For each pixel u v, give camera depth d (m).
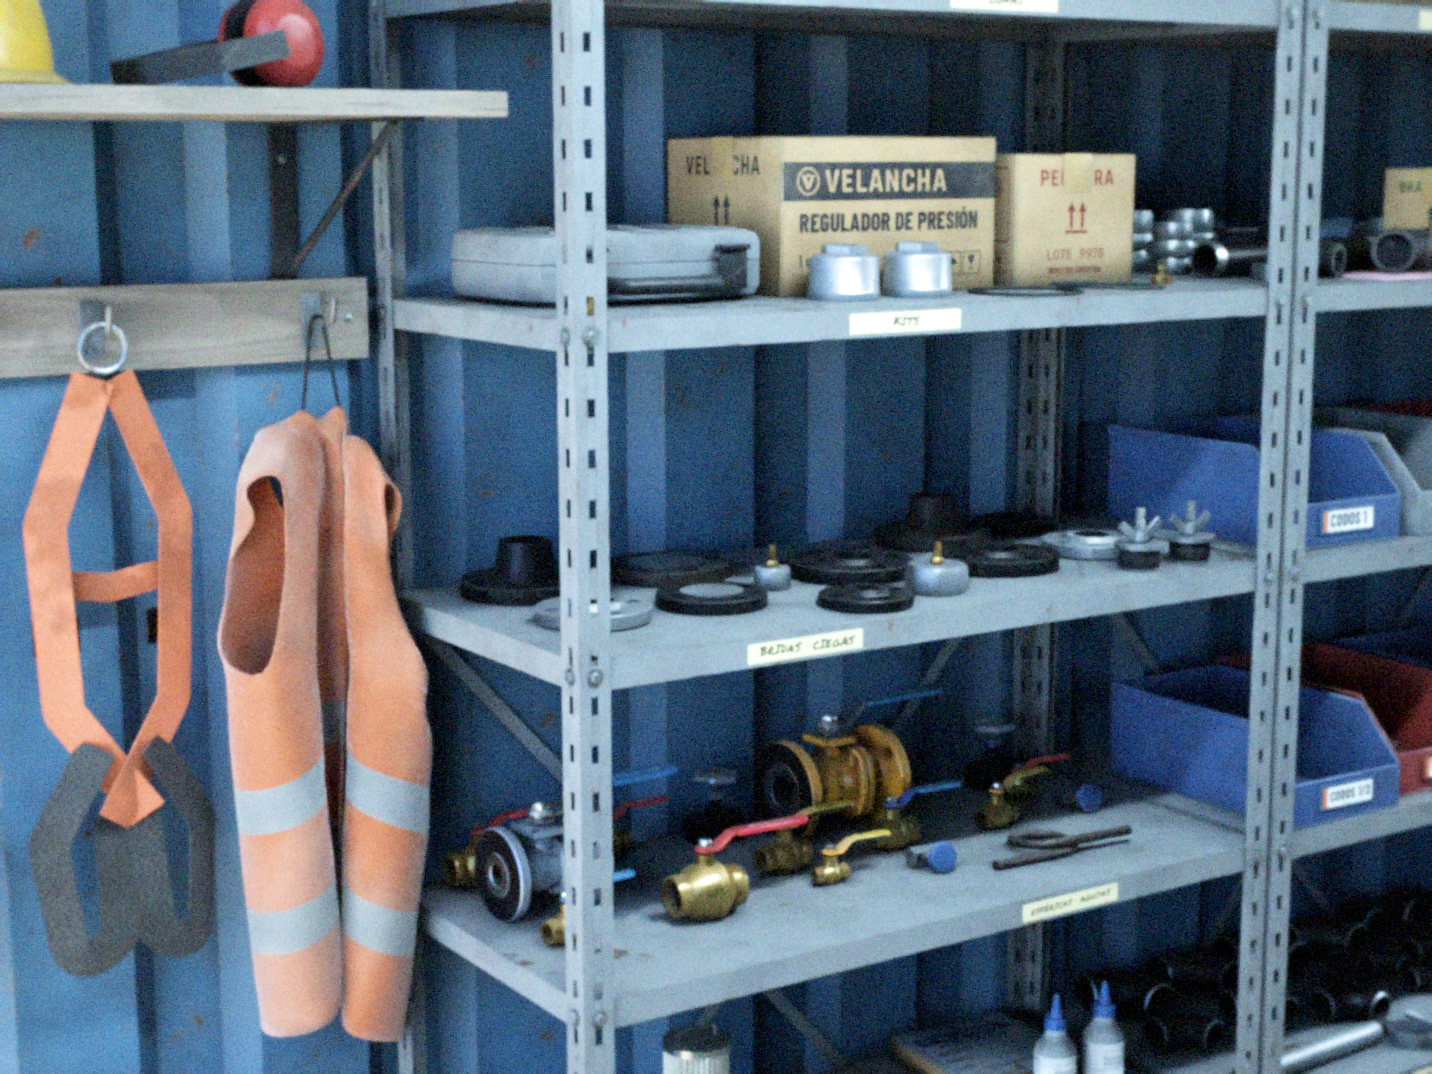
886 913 2.547
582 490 2.176
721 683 2.862
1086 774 3.119
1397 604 3.584
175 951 2.412
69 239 2.316
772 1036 3.039
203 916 2.433
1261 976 2.840
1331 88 3.328
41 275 2.306
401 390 2.545
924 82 2.904
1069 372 3.118
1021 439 3.079
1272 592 2.748
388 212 2.468
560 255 2.155
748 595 2.467
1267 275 2.807
